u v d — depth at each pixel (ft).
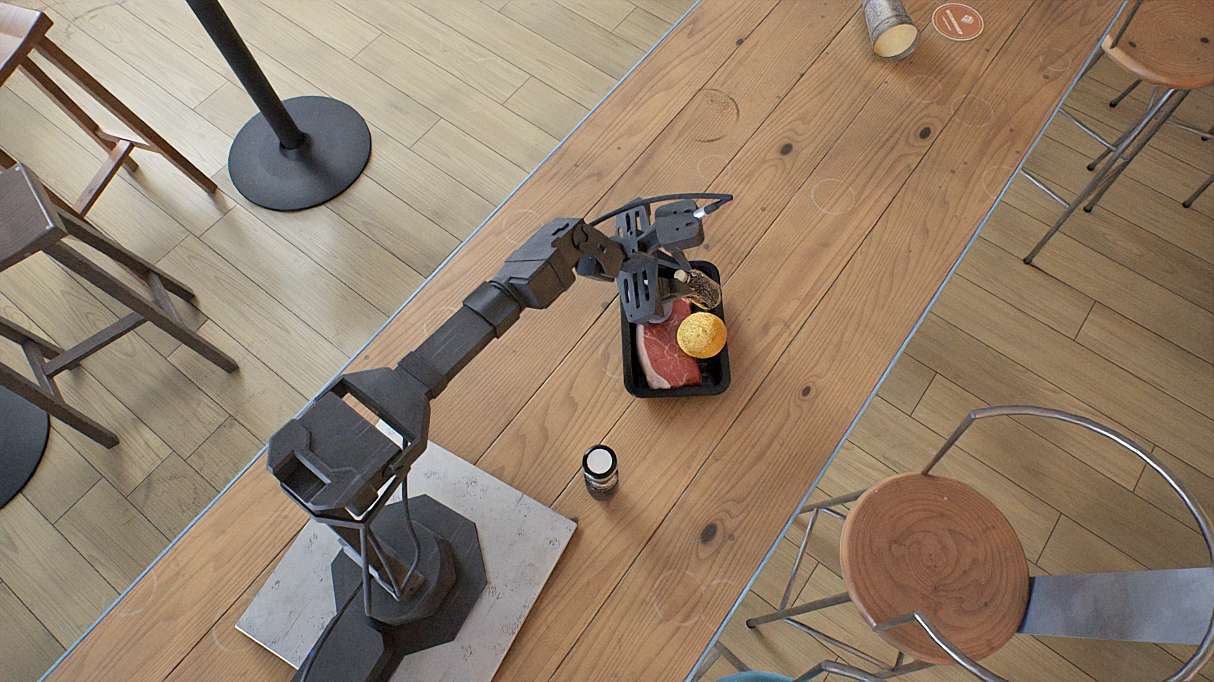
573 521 3.359
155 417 7.215
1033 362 7.331
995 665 6.200
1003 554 4.191
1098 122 8.561
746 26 4.616
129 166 8.337
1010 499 6.773
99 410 7.253
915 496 4.334
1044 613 3.932
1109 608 3.509
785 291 3.835
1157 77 5.658
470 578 3.193
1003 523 4.258
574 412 3.577
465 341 2.234
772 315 3.778
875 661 5.402
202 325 7.625
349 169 8.362
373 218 8.145
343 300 7.724
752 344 3.712
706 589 3.230
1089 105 8.667
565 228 2.445
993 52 4.498
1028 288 7.675
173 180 8.395
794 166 4.166
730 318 3.774
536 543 3.279
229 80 9.008
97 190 7.410
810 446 3.491
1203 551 6.560
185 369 7.423
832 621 6.360
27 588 6.564
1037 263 7.796
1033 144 4.208
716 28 4.612
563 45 9.172
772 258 3.918
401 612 2.914
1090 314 7.541
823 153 4.201
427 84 8.938
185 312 7.691
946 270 3.875
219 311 7.690
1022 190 8.183
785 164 4.173
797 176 4.137
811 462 3.459
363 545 2.049
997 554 4.193
